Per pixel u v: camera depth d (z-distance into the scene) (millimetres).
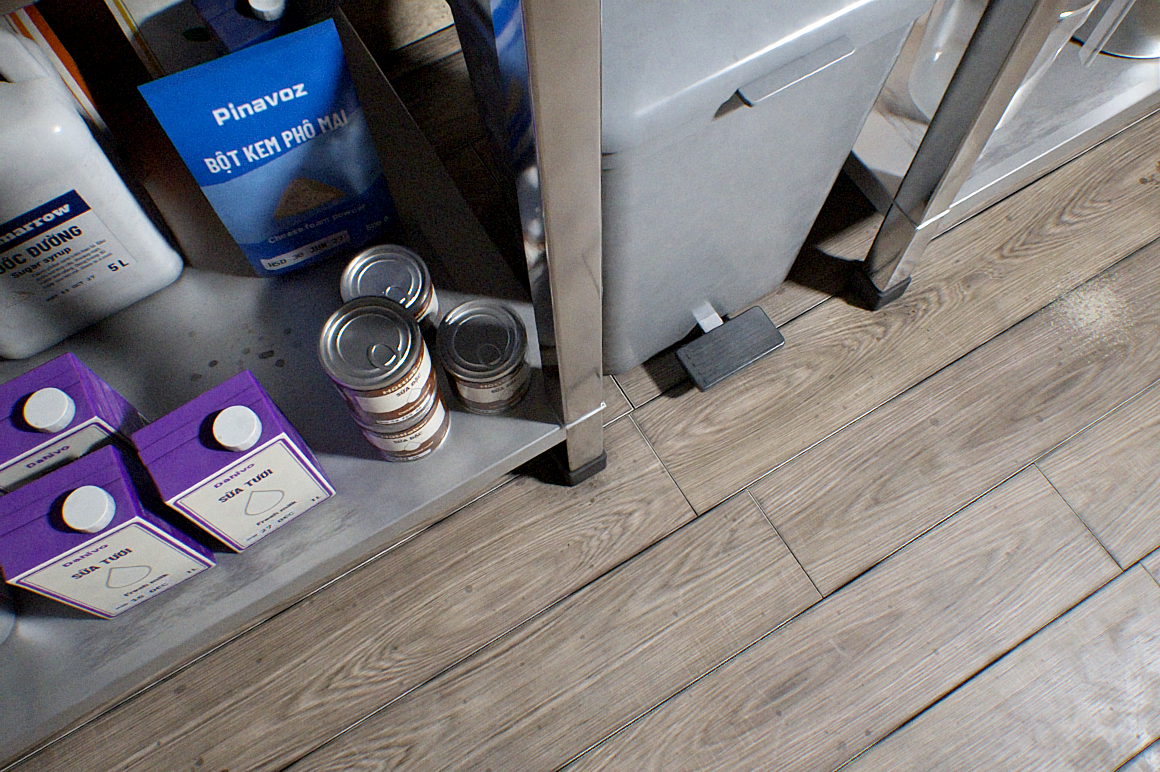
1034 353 1081
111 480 687
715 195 797
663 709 933
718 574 985
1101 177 1173
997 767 911
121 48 1041
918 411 1054
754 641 958
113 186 799
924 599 973
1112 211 1154
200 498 707
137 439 700
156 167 983
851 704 934
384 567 990
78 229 806
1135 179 1172
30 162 727
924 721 928
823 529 1003
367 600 977
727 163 758
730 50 639
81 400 713
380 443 814
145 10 861
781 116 740
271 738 926
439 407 817
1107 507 1010
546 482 1025
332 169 825
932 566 987
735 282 1013
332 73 761
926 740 921
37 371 723
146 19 869
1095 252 1132
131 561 729
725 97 652
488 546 998
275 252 885
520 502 1017
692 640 959
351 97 781
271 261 894
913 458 1033
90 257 838
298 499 804
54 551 668
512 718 931
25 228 774
